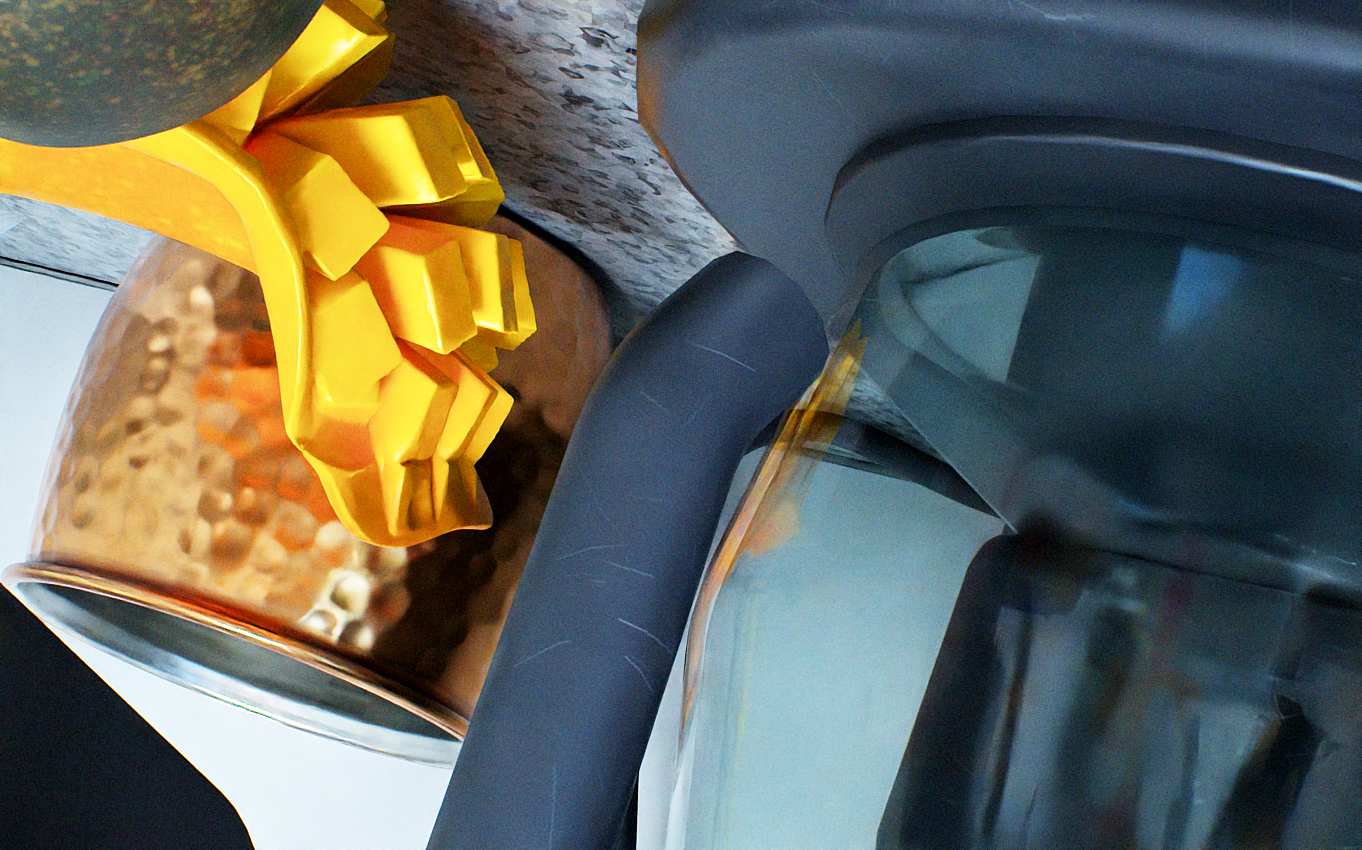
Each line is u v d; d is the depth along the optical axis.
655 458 0.350
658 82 0.424
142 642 0.681
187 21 0.402
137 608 0.681
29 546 0.638
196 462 0.610
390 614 0.611
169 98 0.413
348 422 0.521
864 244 0.443
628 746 0.347
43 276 0.803
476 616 0.622
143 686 0.757
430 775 0.727
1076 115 0.386
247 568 0.605
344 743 0.685
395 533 0.526
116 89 0.408
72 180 0.568
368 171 0.520
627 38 0.533
